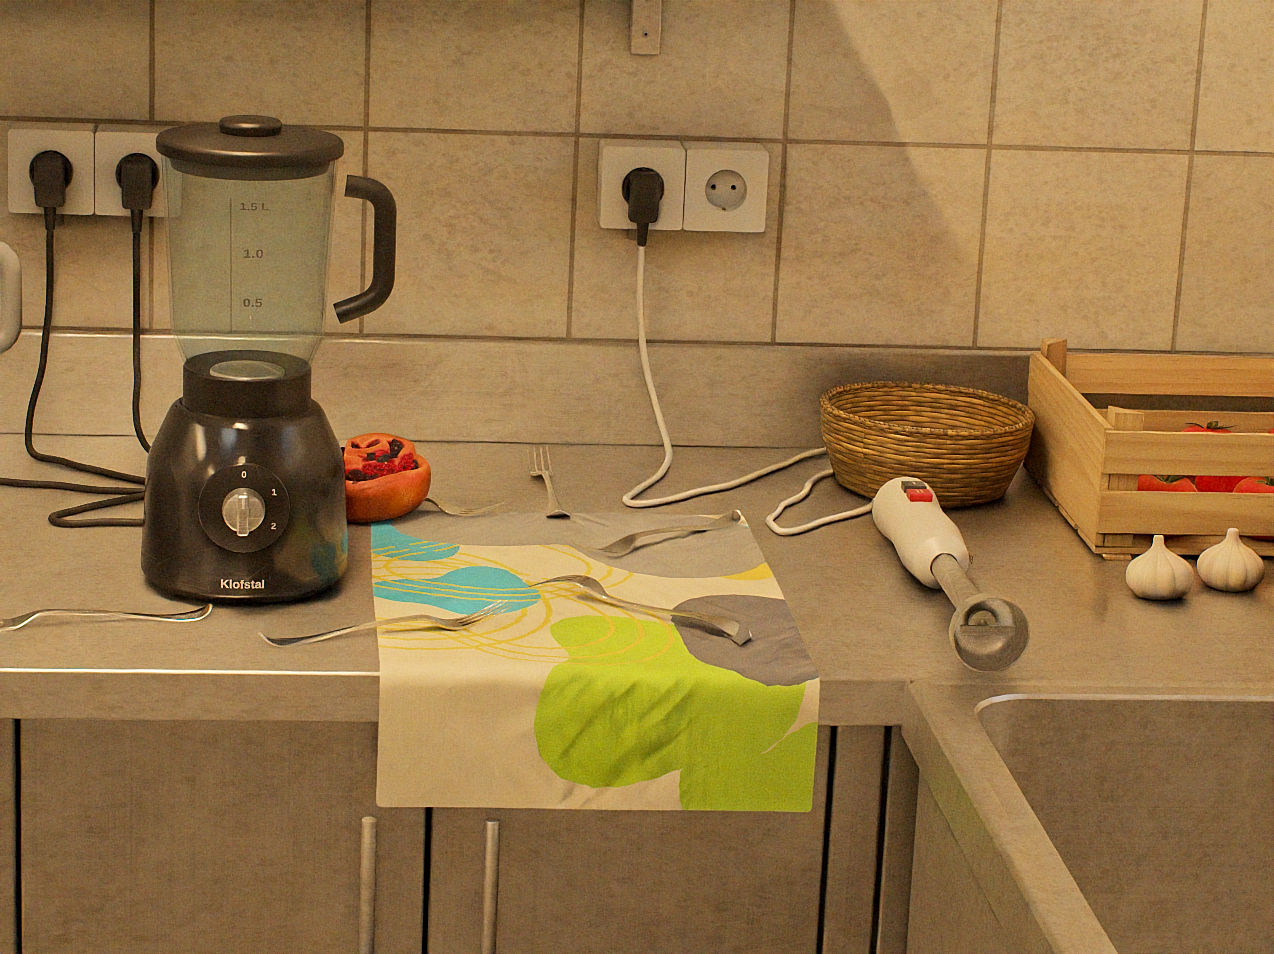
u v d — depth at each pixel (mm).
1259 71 3027
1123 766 2395
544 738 2382
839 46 2980
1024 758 2385
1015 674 2426
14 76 2910
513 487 2881
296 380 2499
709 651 2444
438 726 2371
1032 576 2682
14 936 2423
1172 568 2620
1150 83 3019
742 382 3040
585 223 3001
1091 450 2758
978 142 3018
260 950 2444
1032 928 1974
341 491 2536
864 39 2980
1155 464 2721
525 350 3010
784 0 2963
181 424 2494
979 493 2869
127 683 2345
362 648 2416
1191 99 3028
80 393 2978
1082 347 3083
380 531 2721
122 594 2519
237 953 2443
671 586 2605
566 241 3004
